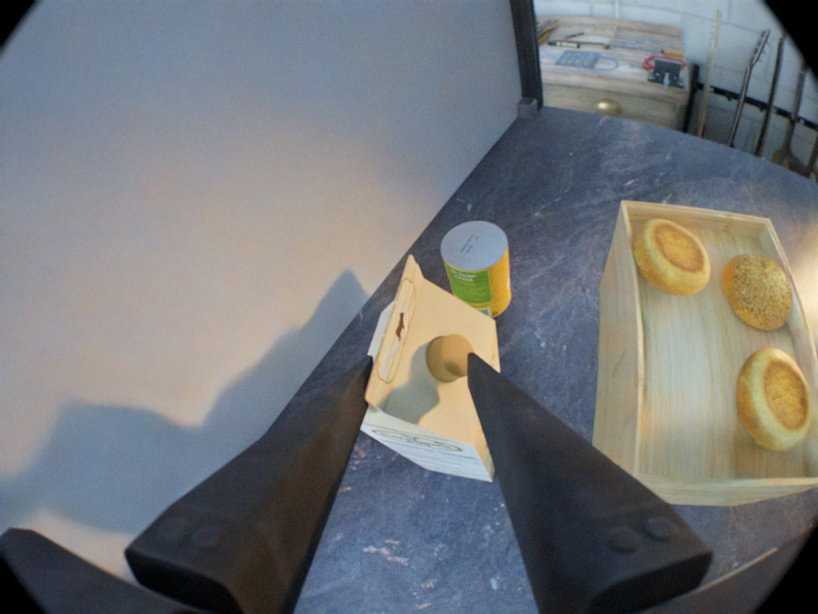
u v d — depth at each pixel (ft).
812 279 0.913
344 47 1.009
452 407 0.510
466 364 0.509
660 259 0.721
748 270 0.631
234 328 1.107
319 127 1.082
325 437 0.248
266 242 1.096
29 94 0.390
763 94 2.525
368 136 1.272
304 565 0.171
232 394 1.185
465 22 1.431
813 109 2.014
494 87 1.878
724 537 0.639
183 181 0.798
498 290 1.270
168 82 0.651
